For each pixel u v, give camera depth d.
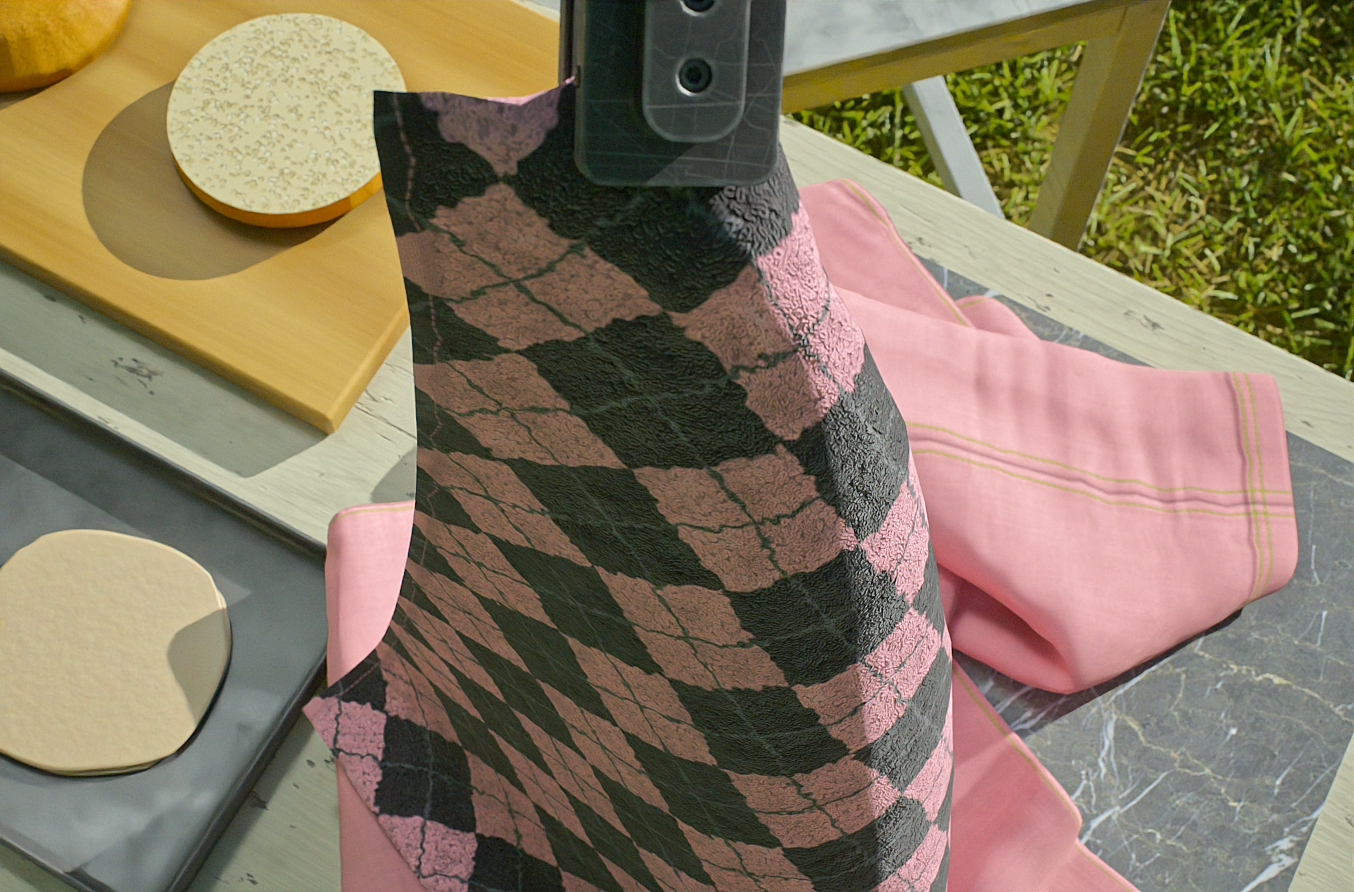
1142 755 0.776
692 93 0.305
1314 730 0.782
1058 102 1.806
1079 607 0.760
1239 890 0.754
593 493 0.416
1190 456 0.818
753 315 0.347
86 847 0.750
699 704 0.479
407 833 0.724
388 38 0.897
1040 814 0.728
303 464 0.824
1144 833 0.763
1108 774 0.773
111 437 0.814
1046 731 0.780
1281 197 1.752
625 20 0.306
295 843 0.756
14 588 0.790
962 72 1.796
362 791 0.731
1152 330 0.858
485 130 0.318
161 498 0.812
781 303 0.348
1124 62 1.182
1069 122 1.264
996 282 0.867
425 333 0.379
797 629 0.437
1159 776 0.773
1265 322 1.713
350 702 0.736
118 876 0.745
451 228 0.338
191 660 0.778
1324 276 1.720
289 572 0.799
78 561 0.795
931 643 0.485
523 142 0.319
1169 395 0.830
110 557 0.796
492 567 0.498
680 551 0.420
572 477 0.414
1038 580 0.763
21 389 0.824
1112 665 0.766
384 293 0.841
